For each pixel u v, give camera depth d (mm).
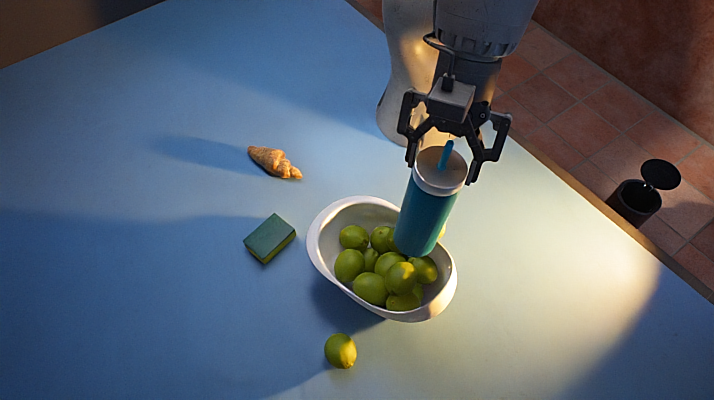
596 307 968
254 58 1378
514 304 972
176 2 1524
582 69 2583
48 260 1033
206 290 993
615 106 2434
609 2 2356
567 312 962
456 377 896
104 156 1187
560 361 910
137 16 1486
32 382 896
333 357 866
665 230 2042
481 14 464
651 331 940
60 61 1377
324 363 911
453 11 478
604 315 959
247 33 1439
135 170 1163
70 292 992
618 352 919
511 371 901
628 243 1046
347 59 1373
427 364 909
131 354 923
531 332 941
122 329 949
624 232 1061
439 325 950
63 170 1164
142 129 1234
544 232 1062
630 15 2300
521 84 2525
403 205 677
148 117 1257
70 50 1402
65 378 899
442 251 906
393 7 924
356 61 1369
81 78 1338
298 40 1420
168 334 943
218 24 1463
